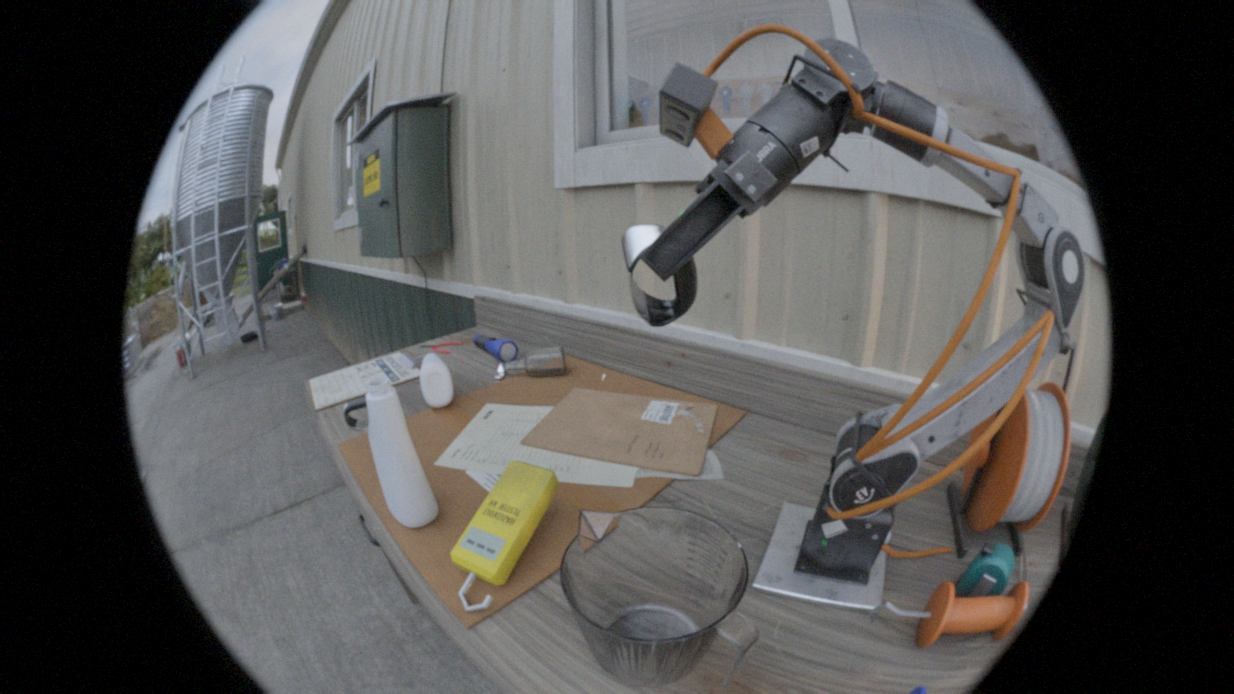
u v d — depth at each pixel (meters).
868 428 0.341
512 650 0.290
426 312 1.641
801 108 0.237
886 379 0.566
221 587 0.753
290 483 1.625
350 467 0.536
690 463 0.568
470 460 0.583
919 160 0.231
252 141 2.931
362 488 0.492
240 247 3.494
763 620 0.313
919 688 0.139
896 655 0.222
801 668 0.248
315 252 3.830
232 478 1.508
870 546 0.317
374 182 1.226
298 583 1.029
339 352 3.665
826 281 0.617
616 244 0.892
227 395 2.540
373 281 2.188
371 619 0.993
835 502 0.312
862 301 0.570
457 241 1.353
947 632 0.197
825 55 0.200
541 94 0.914
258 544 1.134
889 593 0.302
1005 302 0.404
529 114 0.961
